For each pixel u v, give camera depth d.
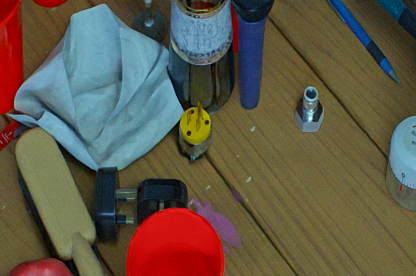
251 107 1.422
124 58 1.381
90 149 1.392
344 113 1.423
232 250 1.342
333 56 1.460
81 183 1.382
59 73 1.367
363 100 1.431
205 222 1.198
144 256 1.221
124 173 1.387
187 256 1.243
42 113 1.336
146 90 1.429
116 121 1.413
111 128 1.408
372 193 1.374
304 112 1.403
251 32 1.331
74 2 1.499
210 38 1.322
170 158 1.396
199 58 1.338
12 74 1.384
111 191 1.310
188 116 1.358
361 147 1.402
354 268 1.332
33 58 1.461
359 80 1.444
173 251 1.241
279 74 1.449
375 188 1.377
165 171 1.388
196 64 1.344
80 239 1.278
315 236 1.350
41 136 1.339
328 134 1.410
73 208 1.298
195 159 1.394
